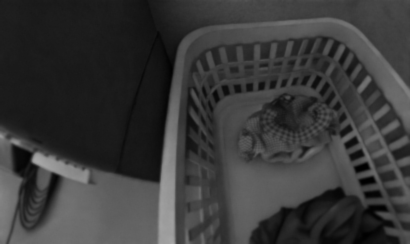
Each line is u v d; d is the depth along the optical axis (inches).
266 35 14.56
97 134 4.28
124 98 6.71
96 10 5.43
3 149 5.92
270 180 11.07
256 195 9.99
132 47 8.23
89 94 4.47
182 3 13.57
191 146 13.97
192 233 4.04
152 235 6.44
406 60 9.60
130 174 5.29
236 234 7.14
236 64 15.58
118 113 5.95
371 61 11.18
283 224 5.35
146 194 9.43
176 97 8.55
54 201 5.99
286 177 11.15
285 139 9.53
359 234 3.83
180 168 6.13
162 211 3.83
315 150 11.18
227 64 15.41
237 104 17.93
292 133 10.03
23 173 6.18
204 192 10.30
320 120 9.90
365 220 4.20
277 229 5.38
